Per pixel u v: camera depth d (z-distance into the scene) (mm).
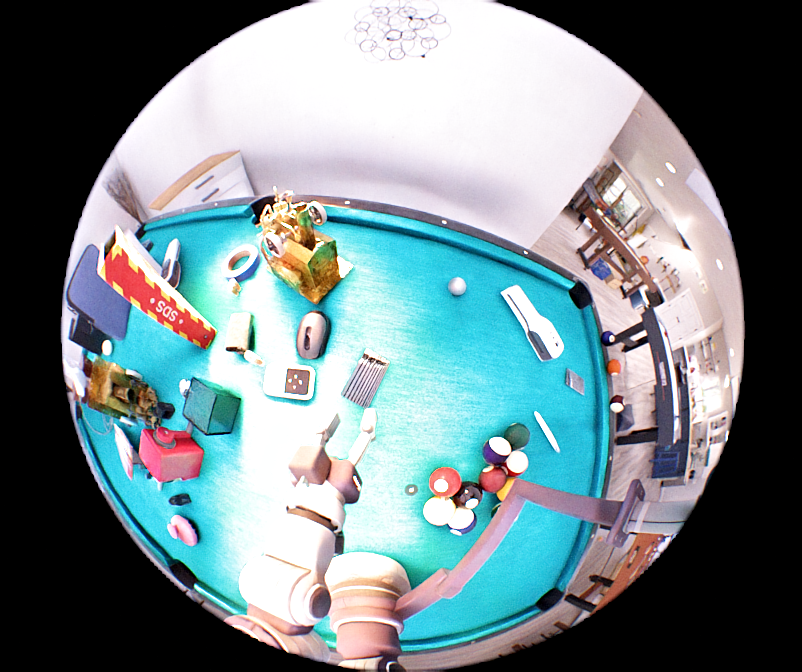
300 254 313
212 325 324
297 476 102
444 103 639
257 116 597
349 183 1277
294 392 304
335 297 404
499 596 141
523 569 186
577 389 409
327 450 287
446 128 802
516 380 397
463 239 492
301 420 299
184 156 586
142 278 108
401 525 247
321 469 110
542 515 265
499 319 454
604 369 420
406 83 535
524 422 360
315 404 315
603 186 2421
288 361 335
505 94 473
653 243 2034
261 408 290
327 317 383
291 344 348
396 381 357
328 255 356
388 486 278
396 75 483
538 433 353
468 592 161
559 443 348
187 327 233
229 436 251
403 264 469
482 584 173
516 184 1045
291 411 301
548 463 325
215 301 346
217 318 333
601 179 2393
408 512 260
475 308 454
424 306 431
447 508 231
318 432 183
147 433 108
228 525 160
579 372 442
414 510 263
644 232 2639
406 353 382
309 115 710
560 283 524
